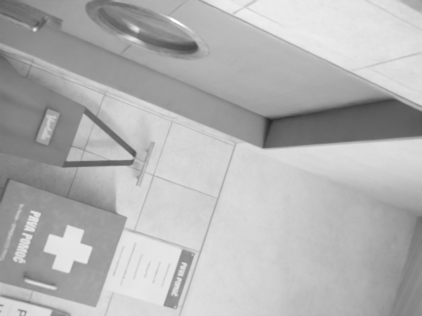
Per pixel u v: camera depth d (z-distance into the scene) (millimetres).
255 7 984
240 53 1557
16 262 1813
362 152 1734
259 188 2264
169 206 2134
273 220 2283
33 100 1900
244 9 1005
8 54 1944
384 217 2468
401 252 2497
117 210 2066
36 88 1903
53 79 1995
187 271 2151
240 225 2233
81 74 1914
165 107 2013
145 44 1765
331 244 2374
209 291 2184
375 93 1527
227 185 2216
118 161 1995
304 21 976
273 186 2285
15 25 1843
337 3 877
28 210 1828
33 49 1861
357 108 1671
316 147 1863
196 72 1861
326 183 2371
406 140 1466
